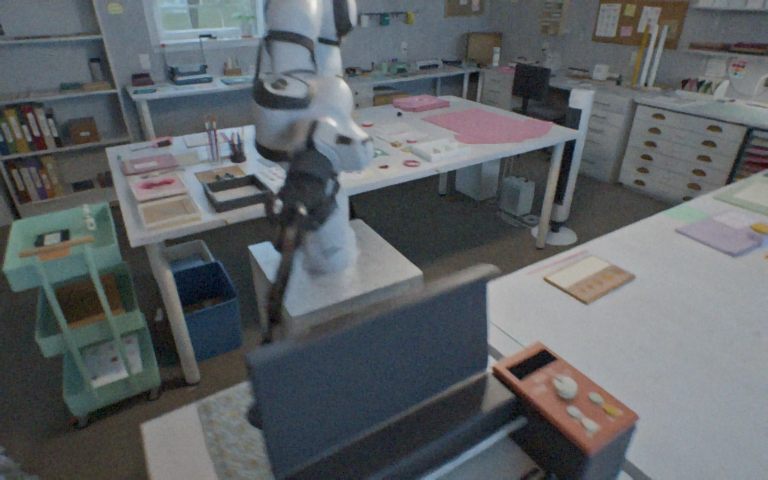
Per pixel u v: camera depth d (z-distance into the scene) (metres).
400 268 1.302
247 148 2.448
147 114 3.442
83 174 3.884
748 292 1.095
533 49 4.969
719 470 0.699
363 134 1.160
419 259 2.949
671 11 3.723
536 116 4.345
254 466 0.709
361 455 0.574
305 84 0.794
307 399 0.532
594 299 1.069
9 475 1.435
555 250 3.029
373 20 4.670
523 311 1.041
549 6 4.542
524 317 1.022
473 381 0.678
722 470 0.699
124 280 2.052
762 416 0.785
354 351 0.550
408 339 0.590
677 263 1.210
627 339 0.956
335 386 0.549
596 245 1.297
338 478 0.548
